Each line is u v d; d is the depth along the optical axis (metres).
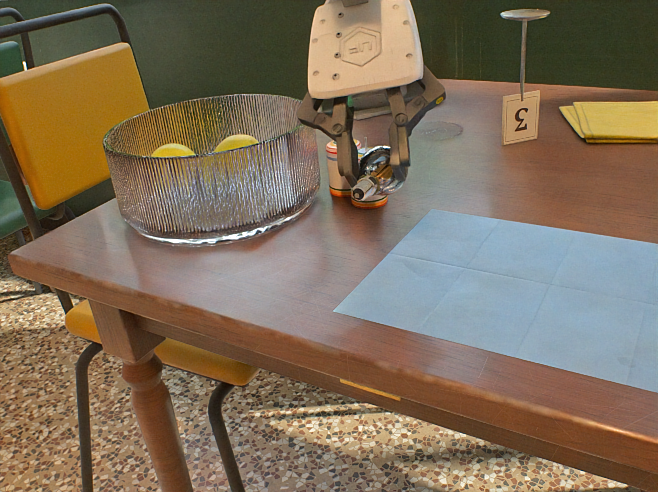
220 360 0.942
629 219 0.612
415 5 1.394
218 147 0.705
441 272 0.554
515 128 0.819
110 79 1.152
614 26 1.209
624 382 0.409
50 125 1.047
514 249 0.578
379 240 0.618
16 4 2.075
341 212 0.683
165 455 0.808
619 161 0.745
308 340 0.483
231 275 0.582
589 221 0.615
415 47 0.537
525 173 0.736
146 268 0.608
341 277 0.561
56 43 2.058
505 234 0.606
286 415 1.489
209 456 1.392
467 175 0.745
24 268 0.656
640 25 1.185
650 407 0.387
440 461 1.323
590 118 0.871
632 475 0.459
